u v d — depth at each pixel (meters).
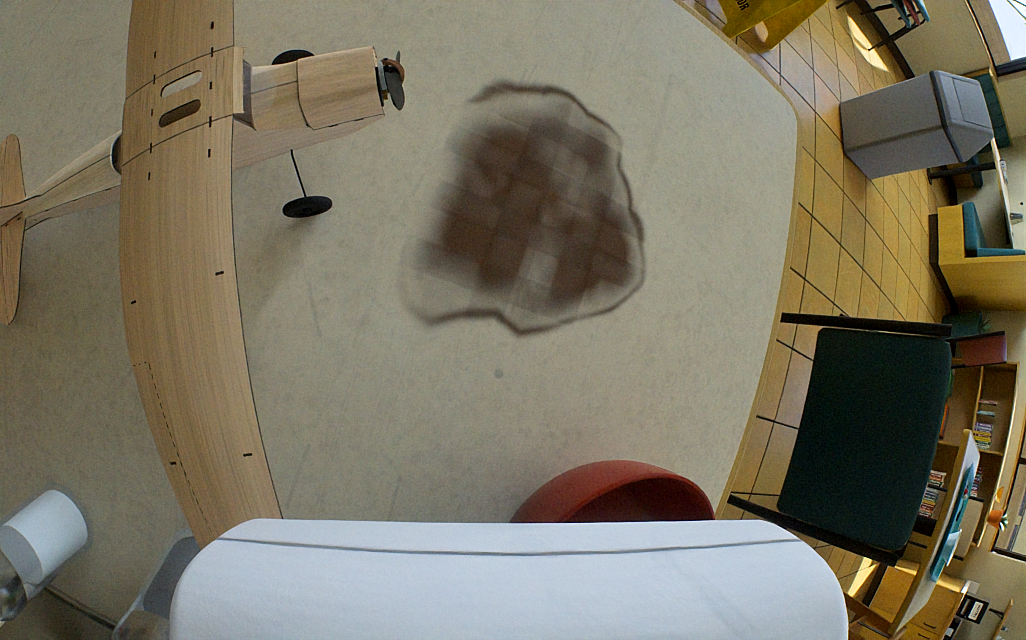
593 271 0.223
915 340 0.400
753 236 0.272
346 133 0.148
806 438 0.518
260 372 0.166
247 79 0.122
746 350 0.271
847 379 0.484
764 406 1.358
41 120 0.109
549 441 0.217
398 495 0.189
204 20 0.095
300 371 0.173
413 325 0.191
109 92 0.127
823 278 1.504
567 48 0.217
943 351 0.359
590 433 0.225
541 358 0.214
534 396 0.213
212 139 0.102
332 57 0.122
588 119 0.222
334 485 0.178
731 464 0.270
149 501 0.142
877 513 0.383
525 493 0.212
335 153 0.175
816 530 0.455
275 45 0.160
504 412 0.207
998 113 1.746
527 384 0.211
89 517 0.126
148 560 0.139
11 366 0.109
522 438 0.211
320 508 0.175
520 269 0.208
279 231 0.168
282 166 0.167
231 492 0.098
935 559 0.742
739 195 0.267
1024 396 1.644
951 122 1.003
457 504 0.199
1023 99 1.442
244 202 0.161
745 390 0.272
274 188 0.166
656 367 0.240
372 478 0.184
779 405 1.397
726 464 0.268
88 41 0.115
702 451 0.258
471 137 0.198
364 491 0.183
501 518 0.208
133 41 0.092
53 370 0.122
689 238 0.248
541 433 0.215
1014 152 1.872
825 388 0.512
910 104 1.202
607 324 0.227
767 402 1.365
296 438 0.172
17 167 0.095
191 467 0.097
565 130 0.216
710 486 0.263
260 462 0.100
